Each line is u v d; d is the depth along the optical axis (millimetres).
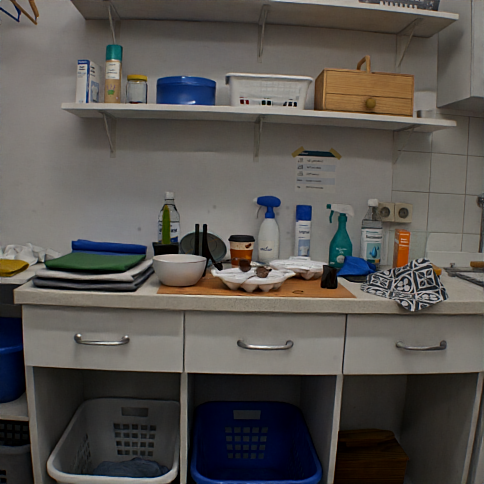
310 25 1824
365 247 1859
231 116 1724
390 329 1393
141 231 1910
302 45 1854
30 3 1616
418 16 1629
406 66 1881
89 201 1887
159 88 1668
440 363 1413
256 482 1415
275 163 1904
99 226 1900
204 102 1659
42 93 1828
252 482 1414
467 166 1942
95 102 1718
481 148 1935
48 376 1519
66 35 1805
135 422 1944
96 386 1958
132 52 1827
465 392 1520
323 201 1930
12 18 1785
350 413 2024
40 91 1826
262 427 2012
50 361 1357
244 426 1967
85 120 1849
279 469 1946
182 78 1622
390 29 1803
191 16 1767
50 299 1311
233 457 1964
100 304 1319
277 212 1927
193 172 1893
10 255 1708
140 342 1362
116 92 1709
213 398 1986
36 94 1827
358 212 1942
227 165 1896
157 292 1340
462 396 1538
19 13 1693
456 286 1573
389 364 1405
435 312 1367
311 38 1852
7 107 1827
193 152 1884
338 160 1914
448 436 1611
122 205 1895
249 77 1639
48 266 1355
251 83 1863
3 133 1838
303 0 1584
